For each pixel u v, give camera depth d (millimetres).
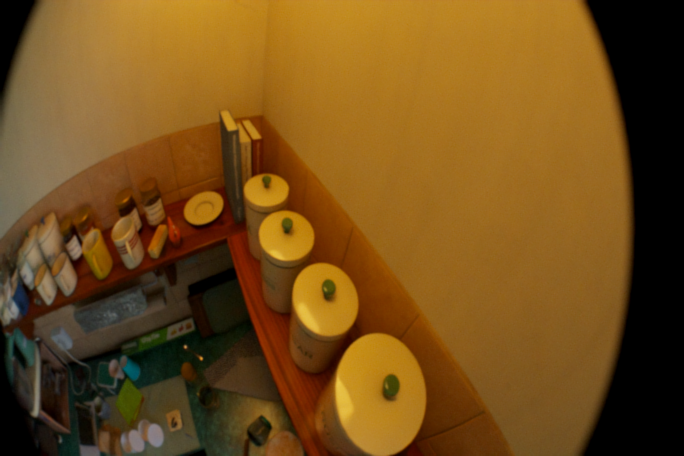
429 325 253
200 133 586
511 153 126
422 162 227
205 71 497
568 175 67
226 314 977
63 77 175
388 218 298
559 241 84
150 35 338
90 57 230
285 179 601
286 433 723
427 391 263
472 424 179
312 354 324
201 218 586
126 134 425
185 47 423
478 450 160
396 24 201
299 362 370
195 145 594
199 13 393
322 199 446
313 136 432
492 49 112
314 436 300
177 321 922
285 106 517
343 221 395
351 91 306
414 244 263
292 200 586
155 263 466
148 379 714
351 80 299
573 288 65
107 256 388
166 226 557
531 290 118
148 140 485
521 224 126
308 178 480
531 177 109
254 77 597
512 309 140
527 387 108
